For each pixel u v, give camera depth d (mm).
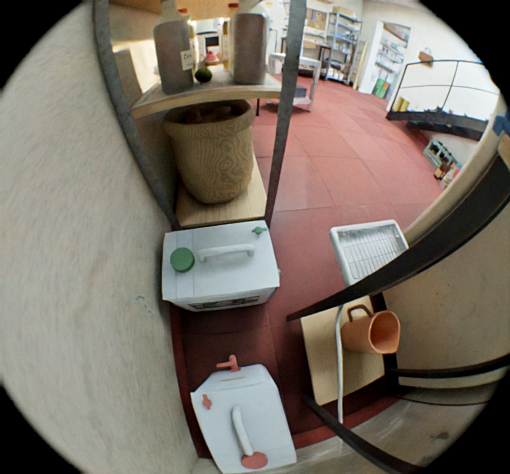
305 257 726
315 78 1131
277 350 550
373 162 1111
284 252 735
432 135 1444
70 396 70
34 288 87
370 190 947
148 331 344
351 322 459
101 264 234
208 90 294
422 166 1240
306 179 952
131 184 362
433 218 333
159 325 410
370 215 850
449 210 276
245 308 624
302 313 433
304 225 802
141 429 152
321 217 827
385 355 506
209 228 502
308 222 810
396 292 502
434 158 1262
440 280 308
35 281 91
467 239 174
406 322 433
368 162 1101
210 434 236
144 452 107
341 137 1250
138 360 263
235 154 522
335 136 1247
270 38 2020
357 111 1723
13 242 63
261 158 1029
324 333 490
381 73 2411
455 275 253
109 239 267
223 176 566
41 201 108
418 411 177
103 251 245
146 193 449
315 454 220
